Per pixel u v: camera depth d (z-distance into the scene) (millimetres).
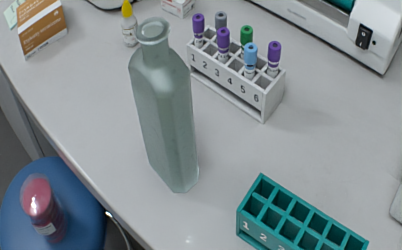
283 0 590
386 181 460
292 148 482
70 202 834
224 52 479
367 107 527
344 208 437
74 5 639
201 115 504
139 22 608
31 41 542
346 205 440
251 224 375
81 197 846
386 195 449
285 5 593
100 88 523
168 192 438
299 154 477
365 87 549
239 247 406
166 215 422
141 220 416
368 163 474
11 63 552
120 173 448
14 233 762
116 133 481
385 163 475
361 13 520
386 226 425
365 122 512
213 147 477
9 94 939
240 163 466
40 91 516
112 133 480
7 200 812
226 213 428
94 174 444
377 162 476
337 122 509
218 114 506
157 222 416
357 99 534
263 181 399
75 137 473
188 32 596
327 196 446
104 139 474
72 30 597
